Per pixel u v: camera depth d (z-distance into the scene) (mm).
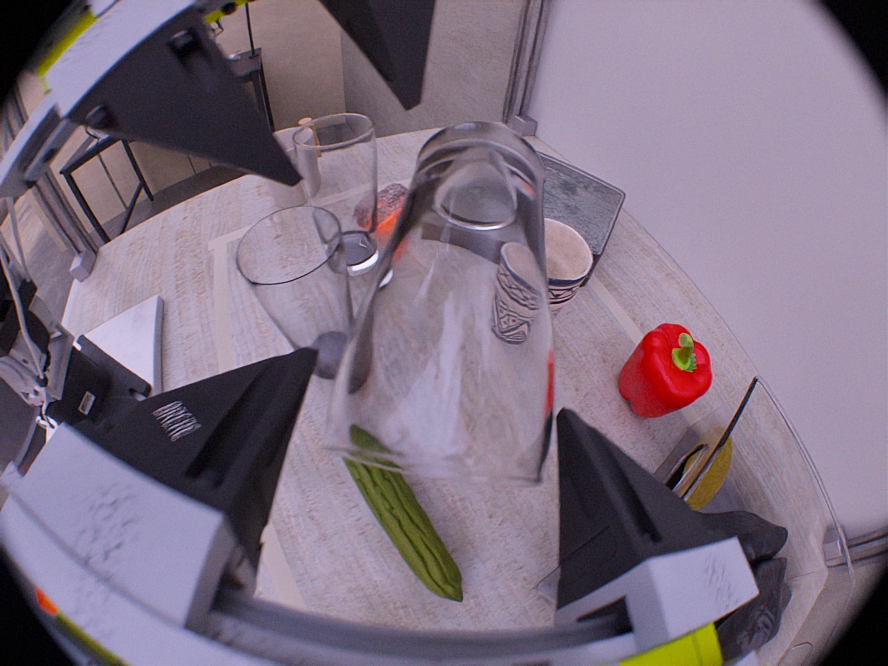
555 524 257
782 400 319
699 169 352
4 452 279
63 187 1190
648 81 350
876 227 126
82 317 319
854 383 194
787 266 274
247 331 337
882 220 114
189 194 1838
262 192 475
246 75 1005
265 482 62
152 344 295
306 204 459
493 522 258
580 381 336
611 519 68
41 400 153
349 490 263
